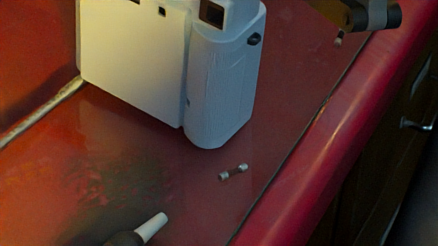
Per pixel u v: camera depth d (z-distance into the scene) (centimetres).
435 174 75.7
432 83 130.6
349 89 73.1
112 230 62.6
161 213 62.0
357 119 71.3
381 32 78.2
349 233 113.3
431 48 121.2
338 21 45.2
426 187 74.9
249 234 62.8
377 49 76.6
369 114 72.8
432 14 82.3
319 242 114.7
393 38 77.7
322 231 113.4
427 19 81.3
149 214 63.7
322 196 67.5
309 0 47.6
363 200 113.7
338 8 45.1
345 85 73.4
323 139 69.2
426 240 71.0
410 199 74.8
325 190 67.7
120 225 62.9
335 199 109.4
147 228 60.9
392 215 137.2
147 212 63.8
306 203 65.4
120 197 64.7
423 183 75.4
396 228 73.1
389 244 72.1
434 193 74.2
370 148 107.3
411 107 122.0
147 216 63.6
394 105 111.5
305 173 66.8
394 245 71.5
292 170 66.9
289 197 65.1
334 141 69.2
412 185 76.2
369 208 119.0
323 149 68.5
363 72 74.6
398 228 72.9
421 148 140.8
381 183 120.7
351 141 70.5
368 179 112.2
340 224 113.0
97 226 62.8
